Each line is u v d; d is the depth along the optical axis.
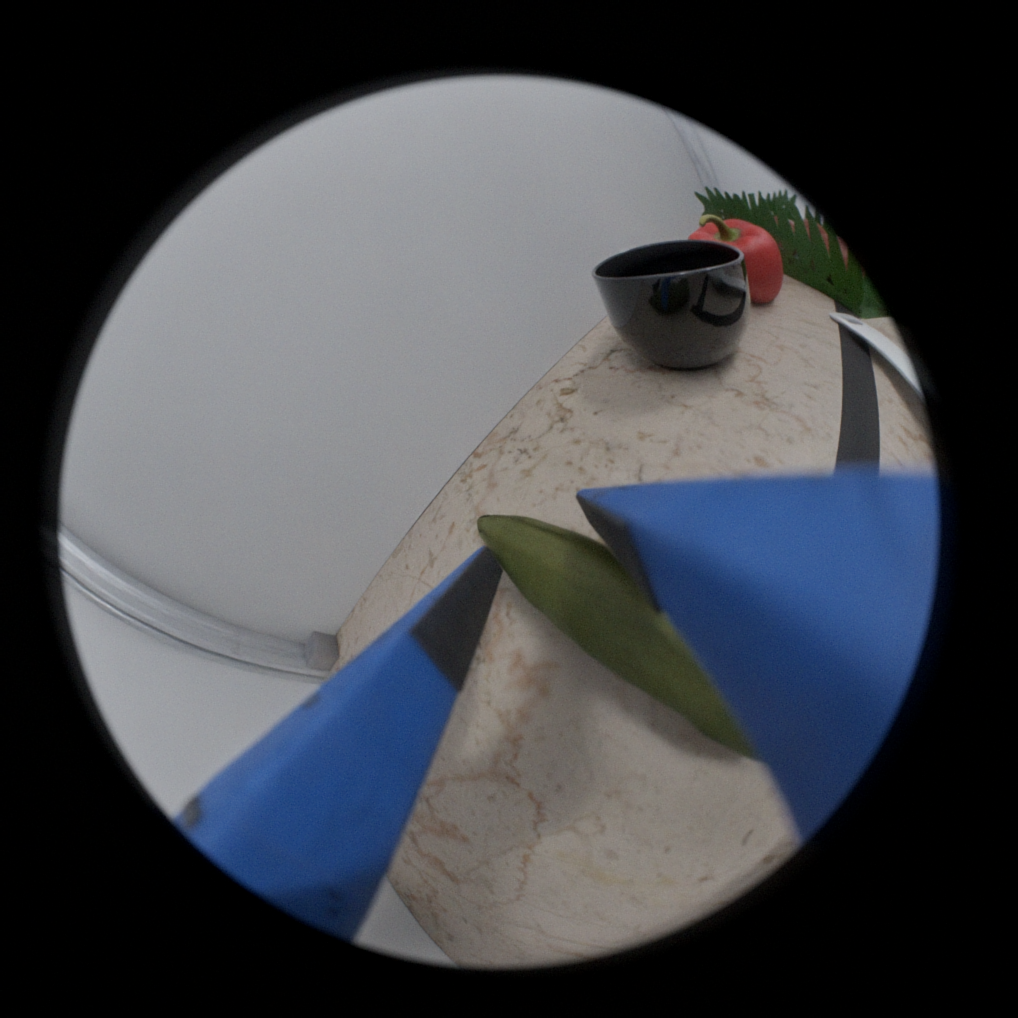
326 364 0.110
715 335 0.074
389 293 0.104
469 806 0.077
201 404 0.071
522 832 0.059
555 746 0.078
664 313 0.079
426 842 0.070
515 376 0.180
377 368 0.128
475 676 0.113
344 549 0.178
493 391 0.179
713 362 0.094
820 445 0.052
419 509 0.199
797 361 0.064
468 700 0.109
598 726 0.074
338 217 0.057
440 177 0.062
